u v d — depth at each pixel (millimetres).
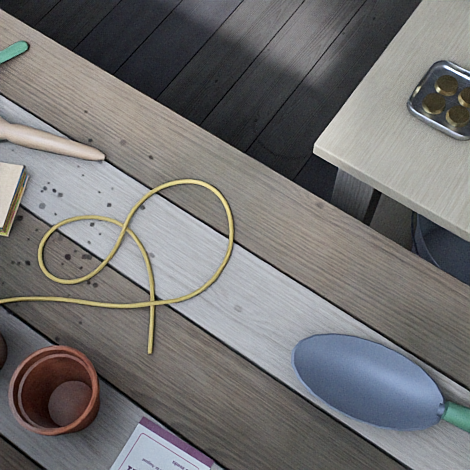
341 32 1930
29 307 732
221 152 806
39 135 790
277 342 712
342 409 664
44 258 755
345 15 1955
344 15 1955
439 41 991
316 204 776
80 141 815
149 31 1942
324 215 771
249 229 765
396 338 712
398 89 958
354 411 667
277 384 695
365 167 909
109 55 1910
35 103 837
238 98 1846
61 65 860
